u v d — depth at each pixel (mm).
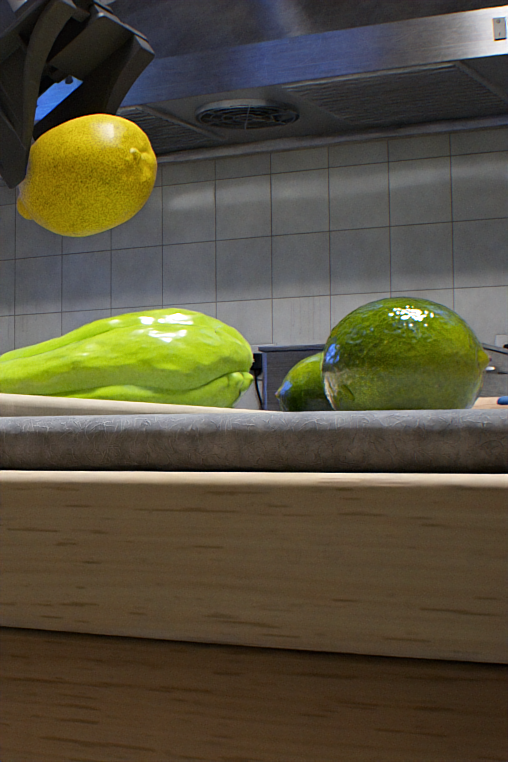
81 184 882
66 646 324
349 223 3302
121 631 290
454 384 549
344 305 3310
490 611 245
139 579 287
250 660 297
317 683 288
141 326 804
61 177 887
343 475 263
